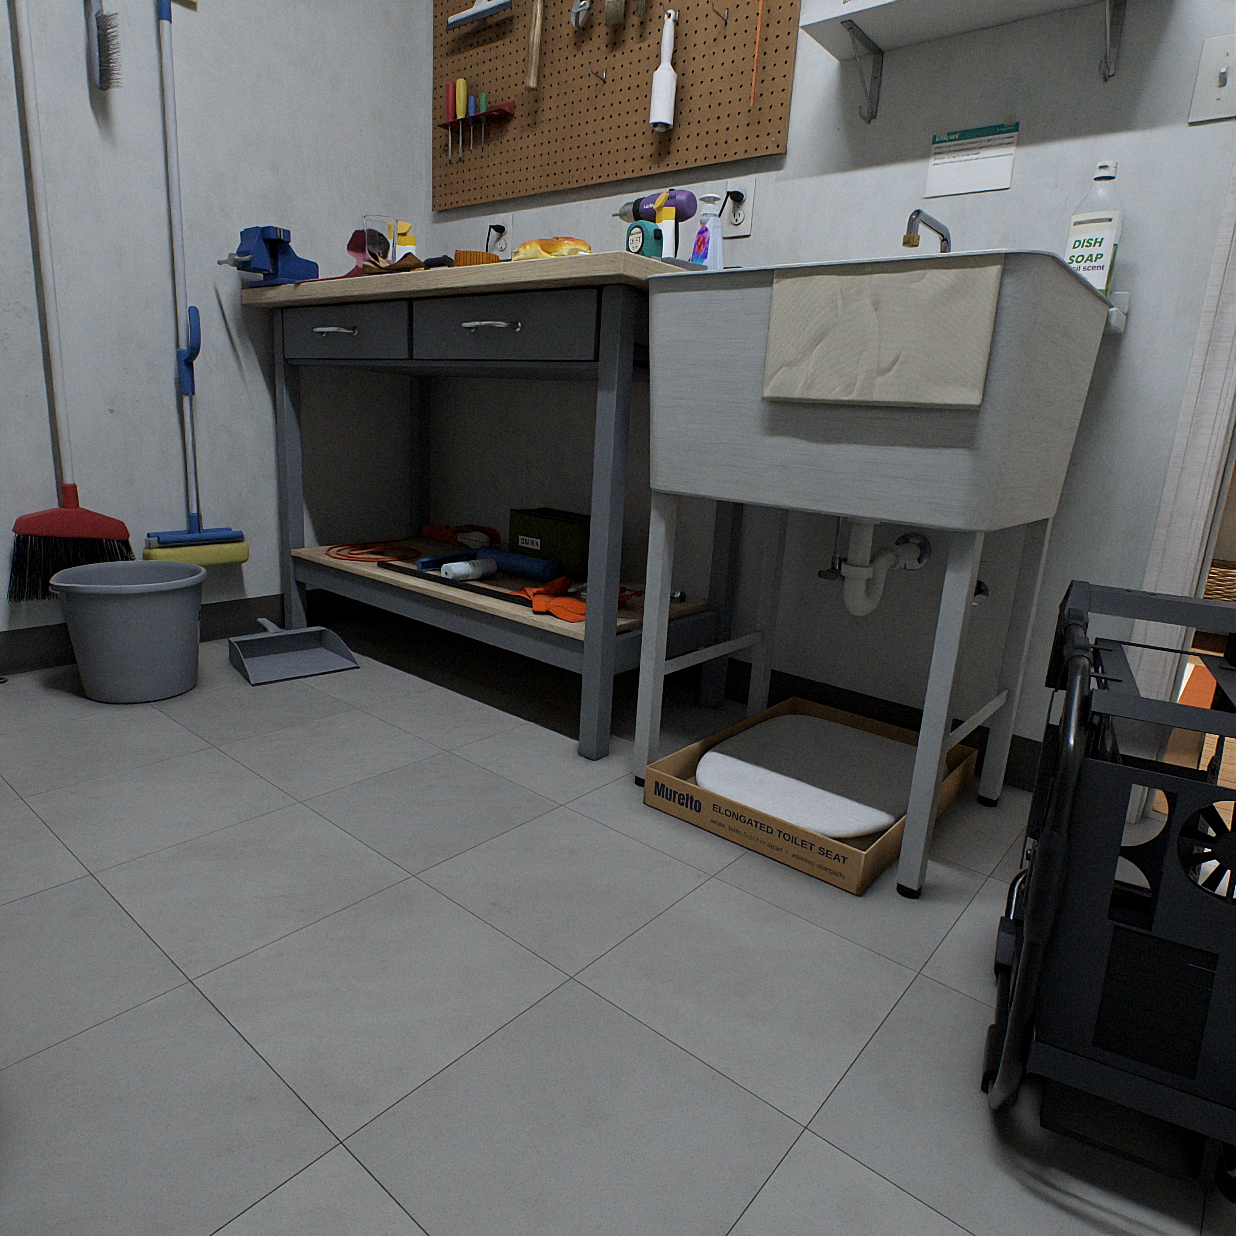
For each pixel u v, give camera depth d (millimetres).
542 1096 782
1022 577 1363
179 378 1908
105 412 1851
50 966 912
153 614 1644
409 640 2257
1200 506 1296
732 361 1176
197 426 2013
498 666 2079
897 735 1633
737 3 1649
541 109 2016
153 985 894
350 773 1433
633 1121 760
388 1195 674
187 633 1726
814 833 1182
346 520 2389
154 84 1794
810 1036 880
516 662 2121
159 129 1820
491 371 1774
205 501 2064
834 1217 678
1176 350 1291
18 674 1809
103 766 1399
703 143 1745
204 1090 763
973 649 1564
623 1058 834
